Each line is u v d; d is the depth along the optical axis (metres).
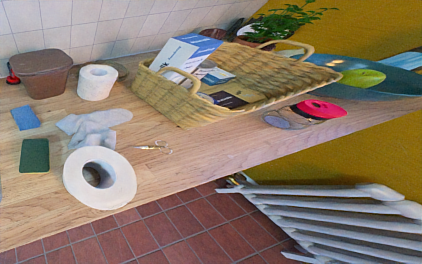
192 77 0.291
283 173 0.742
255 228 0.816
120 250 0.783
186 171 0.304
